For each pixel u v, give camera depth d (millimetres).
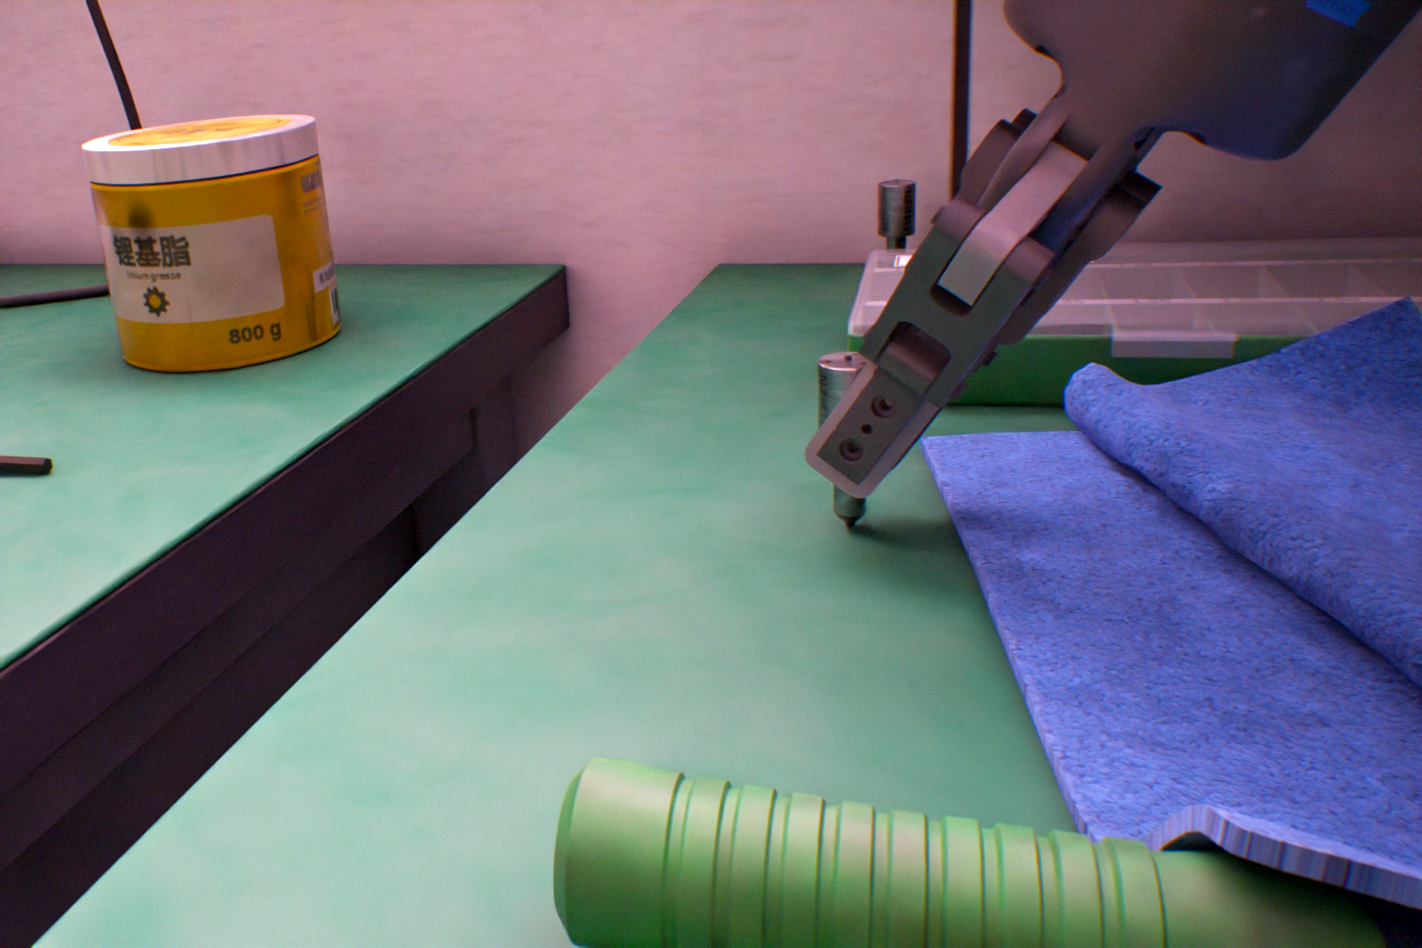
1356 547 308
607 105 733
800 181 702
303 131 626
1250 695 285
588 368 790
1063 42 295
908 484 418
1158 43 282
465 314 681
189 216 602
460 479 756
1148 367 453
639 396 527
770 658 326
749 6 684
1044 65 636
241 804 290
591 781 225
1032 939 196
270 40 811
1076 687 294
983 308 296
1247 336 440
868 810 216
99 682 407
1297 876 195
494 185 778
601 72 729
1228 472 352
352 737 311
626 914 215
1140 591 330
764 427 479
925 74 659
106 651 409
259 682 637
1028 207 293
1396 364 420
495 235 788
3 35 897
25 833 429
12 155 928
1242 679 291
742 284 681
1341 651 296
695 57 704
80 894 525
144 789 559
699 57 703
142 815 559
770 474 437
